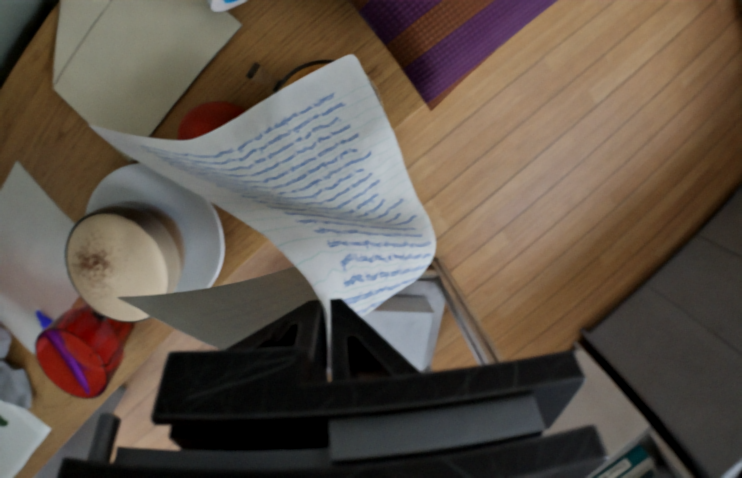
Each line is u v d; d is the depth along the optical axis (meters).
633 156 1.275
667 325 1.209
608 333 1.390
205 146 0.256
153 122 0.314
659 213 1.374
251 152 0.268
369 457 0.063
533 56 1.124
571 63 1.139
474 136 1.205
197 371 0.074
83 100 0.297
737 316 1.004
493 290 1.415
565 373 0.071
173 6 0.279
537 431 0.065
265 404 0.068
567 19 1.084
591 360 1.404
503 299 1.435
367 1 0.252
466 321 0.955
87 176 0.327
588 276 1.441
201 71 0.306
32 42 0.271
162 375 0.073
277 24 0.300
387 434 0.066
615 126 1.229
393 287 0.207
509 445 0.061
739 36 1.118
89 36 0.277
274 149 0.271
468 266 1.369
